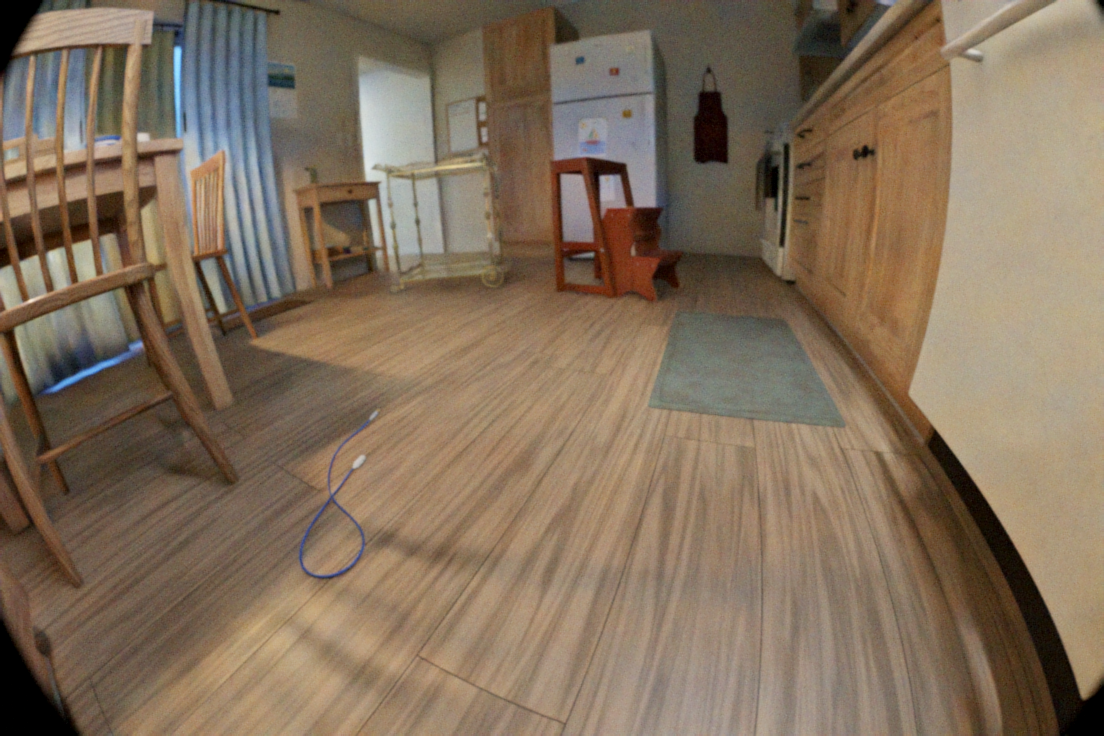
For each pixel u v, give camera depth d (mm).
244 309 1386
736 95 2610
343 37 2377
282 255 2326
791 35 2238
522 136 2838
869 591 344
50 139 296
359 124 2788
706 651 323
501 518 534
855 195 909
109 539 357
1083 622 96
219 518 476
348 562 439
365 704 263
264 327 1642
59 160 224
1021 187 257
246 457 646
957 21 285
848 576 373
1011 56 209
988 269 342
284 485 578
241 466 616
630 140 2389
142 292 422
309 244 2536
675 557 451
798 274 1647
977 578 299
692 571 427
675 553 458
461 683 300
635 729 254
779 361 994
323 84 2359
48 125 643
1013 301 292
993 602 257
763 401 798
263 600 355
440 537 496
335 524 504
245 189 1916
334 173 2684
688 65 2648
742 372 944
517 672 315
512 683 303
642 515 529
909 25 445
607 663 323
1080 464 163
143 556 356
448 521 527
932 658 235
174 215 648
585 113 2422
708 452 659
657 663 318
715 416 771
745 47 2420
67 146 791
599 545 481
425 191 4024
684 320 1378
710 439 696
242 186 1903
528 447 705
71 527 339
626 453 675
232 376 1057
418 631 355
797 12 2070
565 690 296
